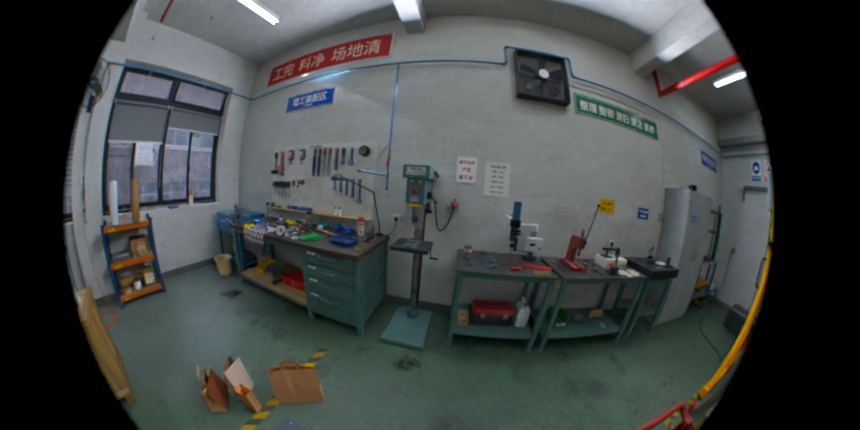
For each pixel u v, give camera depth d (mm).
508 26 1639
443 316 2068
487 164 1909
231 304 1530
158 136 1140
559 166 1752
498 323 1647
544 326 1567
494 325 1656
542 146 1770
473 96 1858
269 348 1180
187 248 1763
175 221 1560
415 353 1480
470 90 1856
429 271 2155
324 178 2286
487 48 1745
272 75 2358
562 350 1357
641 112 1369
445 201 2040
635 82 1315
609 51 1346
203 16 760
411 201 1562
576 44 1470
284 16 1480
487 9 1541
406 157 2074
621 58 1308
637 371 736
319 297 1668
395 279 2250
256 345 1152
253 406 575
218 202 2401
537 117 1743
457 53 1824
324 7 1513
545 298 1373
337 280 1594
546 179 1799
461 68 1841
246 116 2577
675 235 1167
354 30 2023
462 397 1022
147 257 909
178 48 831
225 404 492
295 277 2026
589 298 1784
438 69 1892
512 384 1090
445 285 2134
